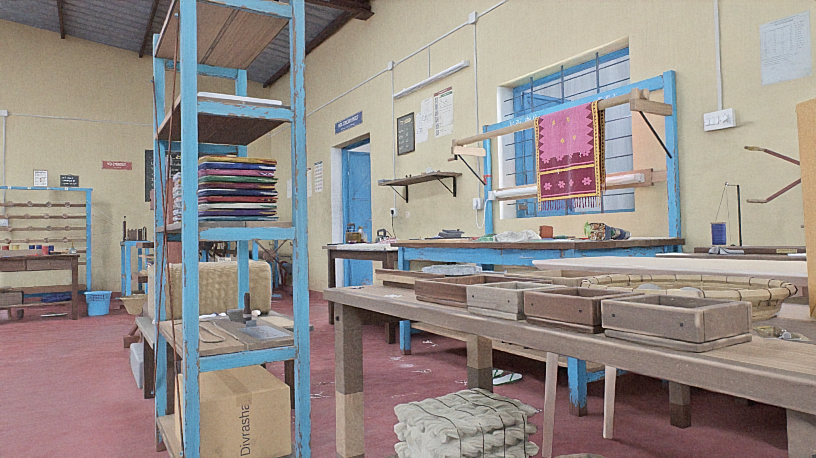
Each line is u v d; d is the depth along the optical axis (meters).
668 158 2.922
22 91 7.545
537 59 3.837
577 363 2.441
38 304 5.774
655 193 3.043
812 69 2.385
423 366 3.443
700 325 0.612
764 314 0.823
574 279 1.135
